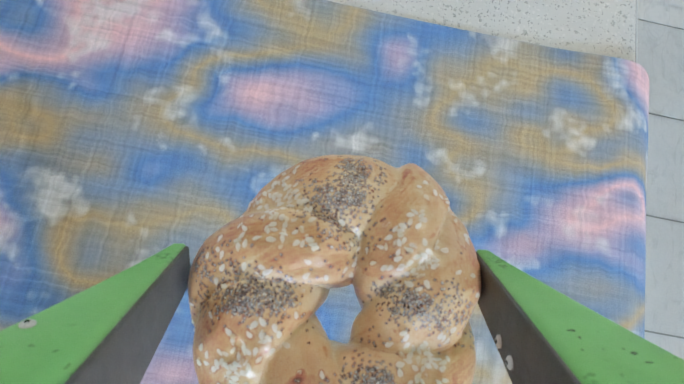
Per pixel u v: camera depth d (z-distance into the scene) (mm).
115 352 104
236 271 137
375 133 325
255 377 133
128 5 329
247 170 309
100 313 109
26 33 316
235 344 133
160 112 313
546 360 102
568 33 363
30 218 288
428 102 335
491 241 315
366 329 140
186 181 304
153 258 142
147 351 122
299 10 342
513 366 120
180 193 301
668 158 1375
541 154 334
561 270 313
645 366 94
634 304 313
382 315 137
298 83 328
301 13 341
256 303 134
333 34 340
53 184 294
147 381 274
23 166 295
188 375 277
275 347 134
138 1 330
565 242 318
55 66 313
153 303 125
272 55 331
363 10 347
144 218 295
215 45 328
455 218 151
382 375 131
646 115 360
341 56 336
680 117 1412
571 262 314
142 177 301
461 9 358
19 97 305
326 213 144
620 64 355
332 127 323
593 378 90
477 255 154
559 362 97
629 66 356
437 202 145
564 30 363
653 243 1306
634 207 329
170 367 277
